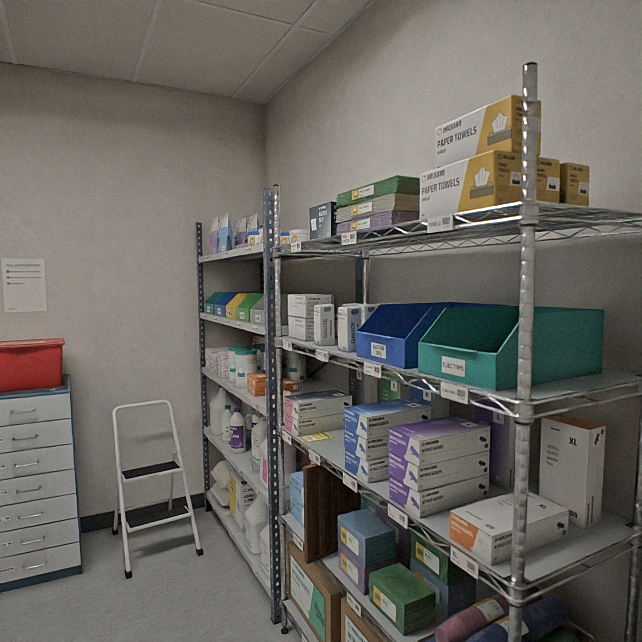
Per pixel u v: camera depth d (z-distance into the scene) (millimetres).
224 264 3143
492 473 1348
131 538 2786
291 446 2190
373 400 1935
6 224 2568
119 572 2451
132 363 2920
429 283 1800
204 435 3115
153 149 2891
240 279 3200
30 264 2633
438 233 1363
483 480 1258
